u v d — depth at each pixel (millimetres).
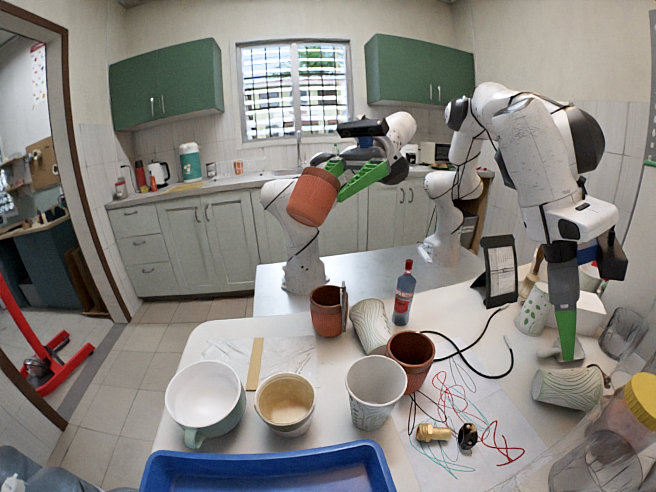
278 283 904
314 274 826
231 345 453
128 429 742
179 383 298
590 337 319
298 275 816
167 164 1696
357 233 1747
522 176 224
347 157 530
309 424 282
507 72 1307
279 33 1591
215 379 336
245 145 1903
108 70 1221
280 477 220
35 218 1491
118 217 1407
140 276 1598
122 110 1356
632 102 508
